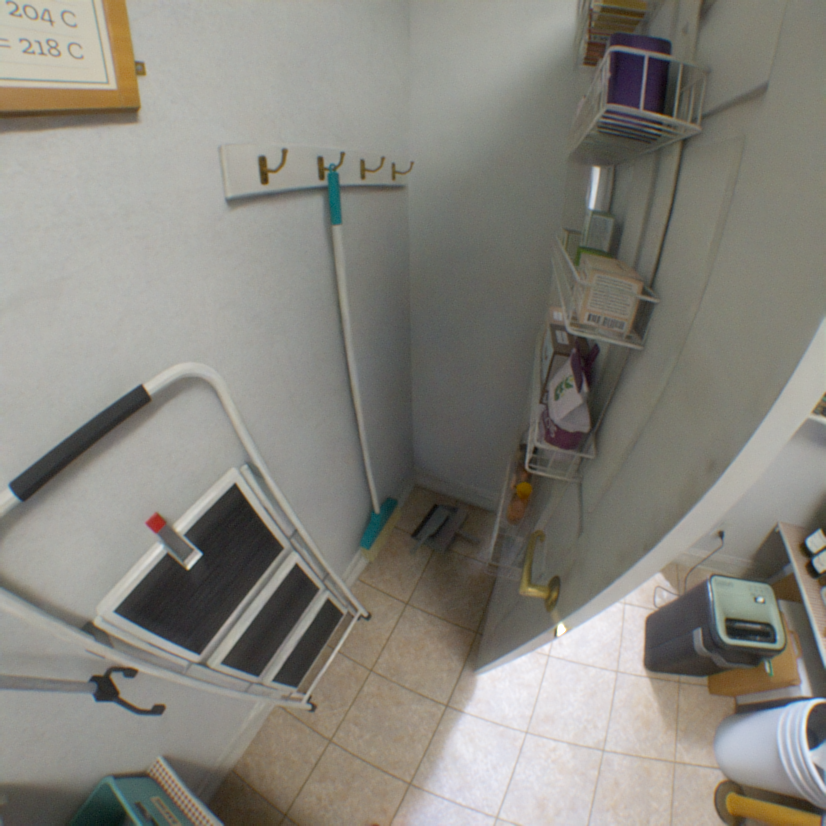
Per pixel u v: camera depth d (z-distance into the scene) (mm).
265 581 692
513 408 1170
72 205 183
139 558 355
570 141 450
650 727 645
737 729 478
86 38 109
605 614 1077
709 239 183
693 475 178
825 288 74
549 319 674
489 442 1322
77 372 245
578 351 411
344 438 929
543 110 580
